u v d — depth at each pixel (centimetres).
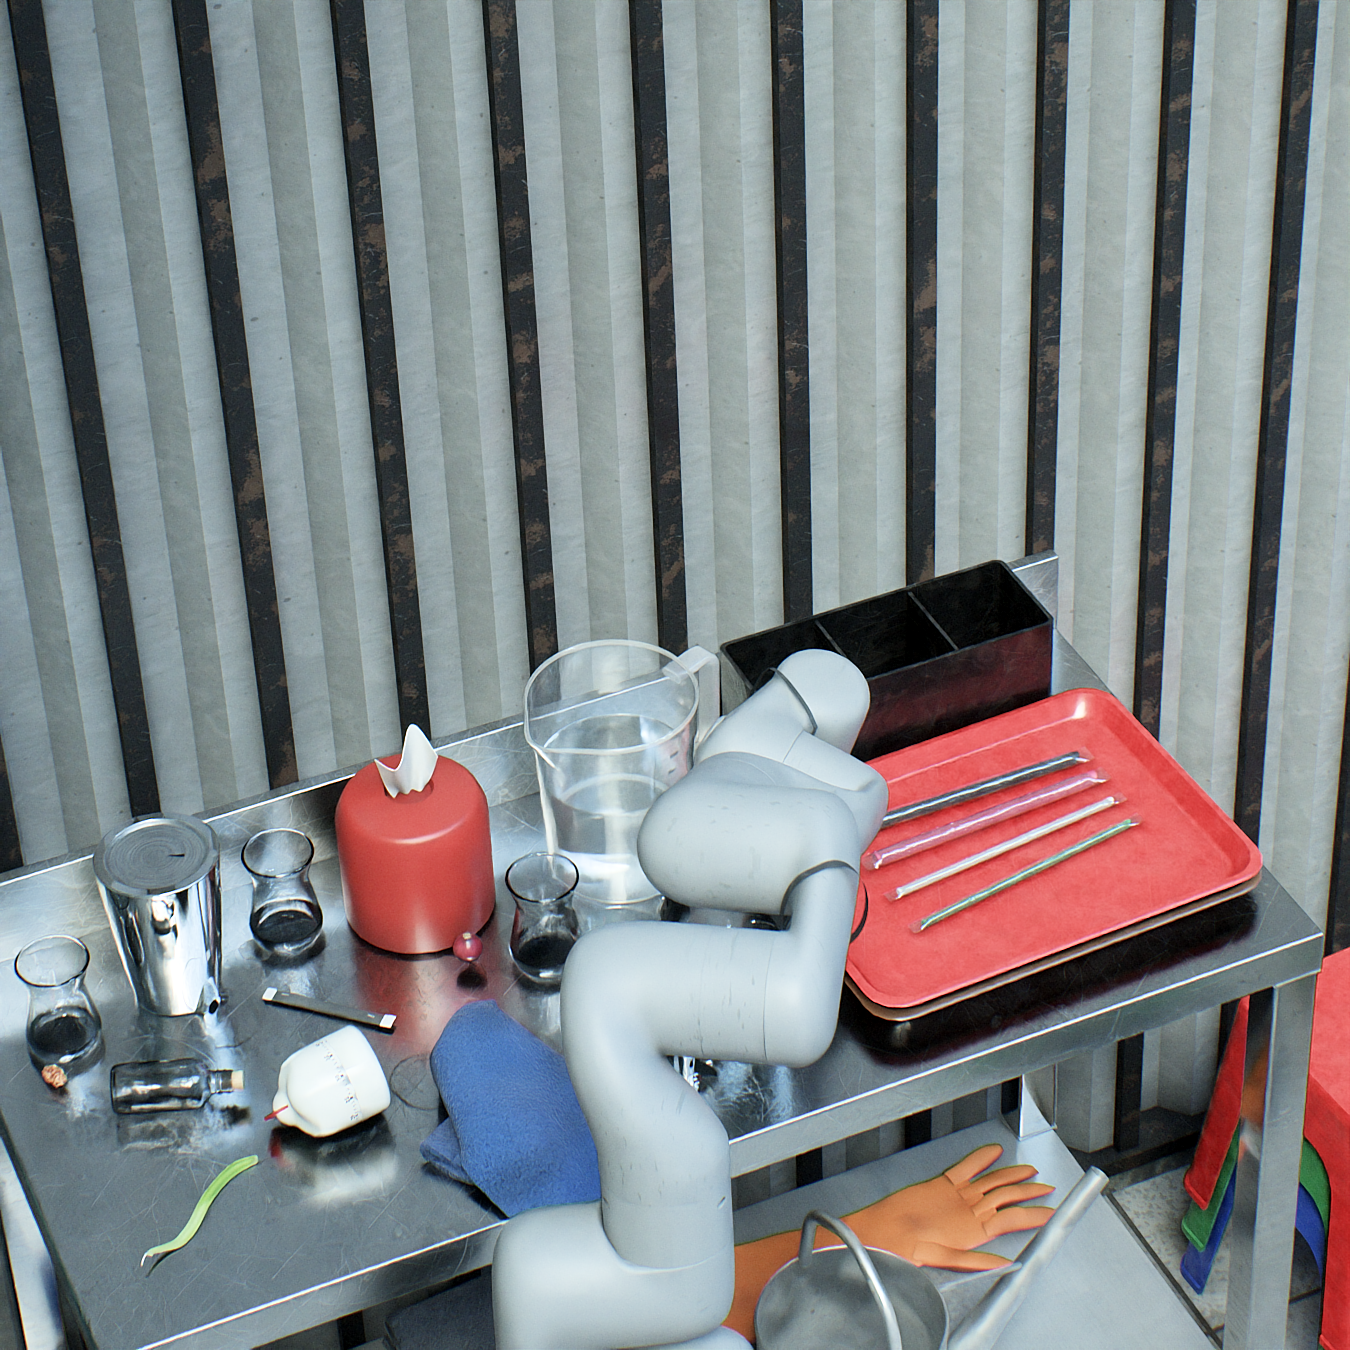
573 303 304.1
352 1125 283.3
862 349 316.8
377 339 293.1
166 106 276.3
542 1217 241.9
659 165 295.3
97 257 284.1
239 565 301.0
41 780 308.0
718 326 310.5
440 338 300.2
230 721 309.0
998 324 320.4
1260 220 326.0
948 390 325.6
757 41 294.6
